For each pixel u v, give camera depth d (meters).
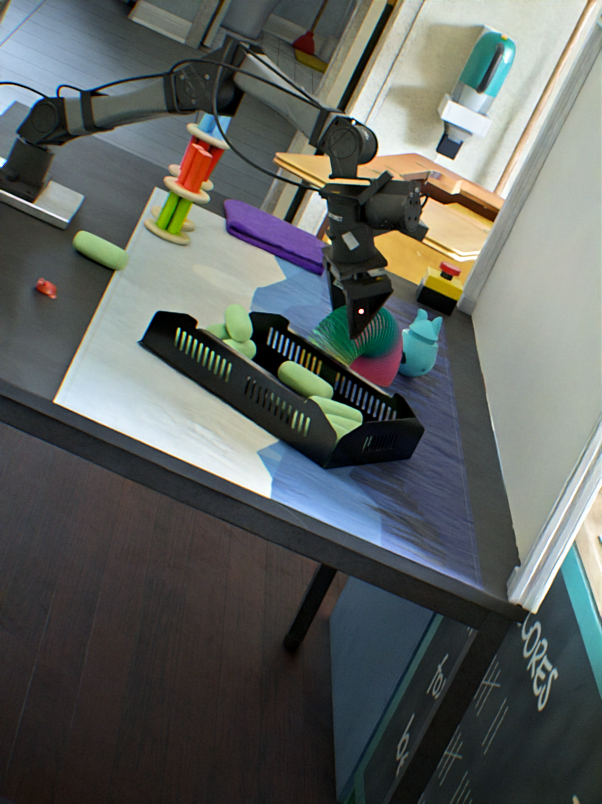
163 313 2.804
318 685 4.020
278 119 9.511
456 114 5.622
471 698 2.617
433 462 2.966
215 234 3.602
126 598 3.972
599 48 3.856
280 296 3.420
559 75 5.695
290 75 10.880
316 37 12.021
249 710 3.775
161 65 9.416
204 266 3.370
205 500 2.527
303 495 2.583
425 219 4.409
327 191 2.983
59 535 4.094
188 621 4.010
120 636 3.805
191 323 2.786
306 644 4.177
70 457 4.505
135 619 3.904
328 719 3.898
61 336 2.711
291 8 11.968
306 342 2.971
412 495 2.784
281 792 3.536
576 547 2.888
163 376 2.754
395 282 3.911
